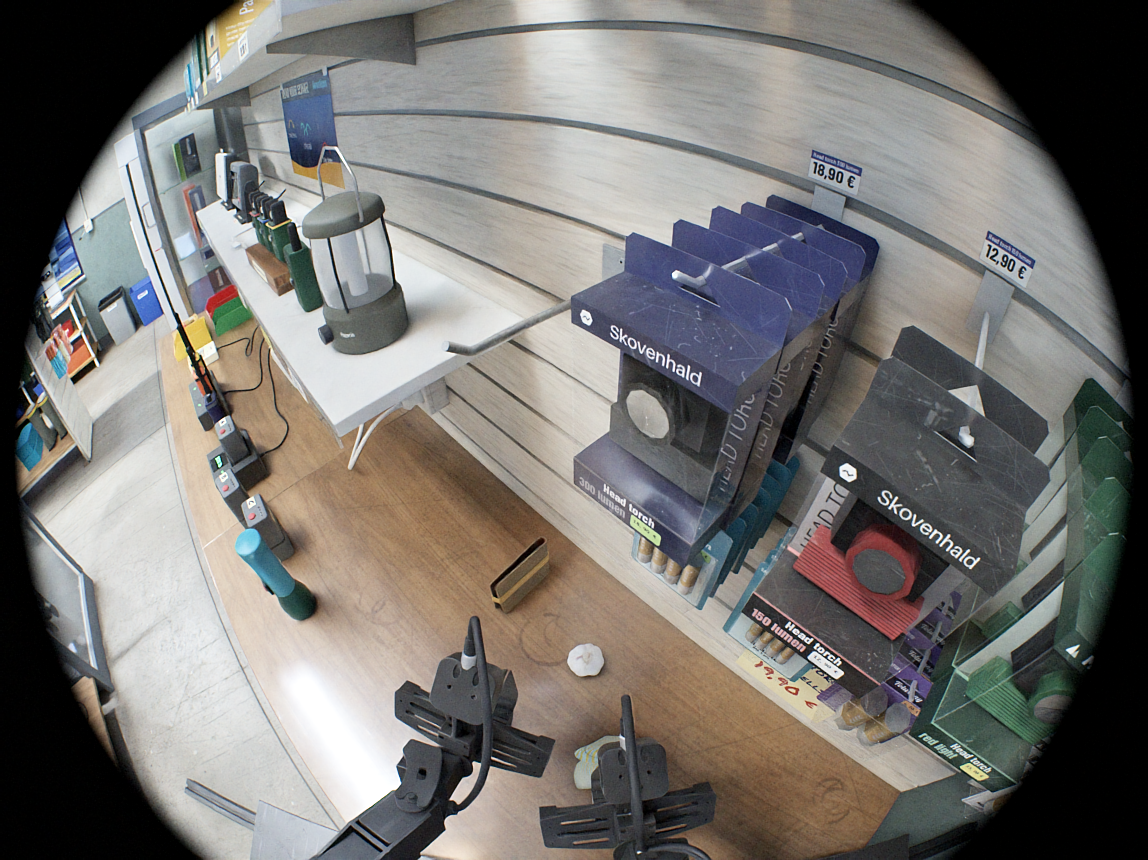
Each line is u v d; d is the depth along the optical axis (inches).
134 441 89.96
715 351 7.40
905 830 22.84
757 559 20.35
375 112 23.81
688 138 12.44
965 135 6.69
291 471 37.74
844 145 9.30
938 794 18.64
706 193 13.21
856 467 5.94
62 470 82.25
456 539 33.71
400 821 10.57
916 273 9.78
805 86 8.98
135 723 45.72
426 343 22.48
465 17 14.61
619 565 30.37
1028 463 4.83
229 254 34.10
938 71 6.15
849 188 9.91
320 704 24.81
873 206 9.71
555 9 12.06
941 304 9.64
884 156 8.68
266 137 41.78
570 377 24.00
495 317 23.87
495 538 33.82
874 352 11.94
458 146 20.00
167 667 54.40
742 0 8.29
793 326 8.04
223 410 38.38
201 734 48.21
